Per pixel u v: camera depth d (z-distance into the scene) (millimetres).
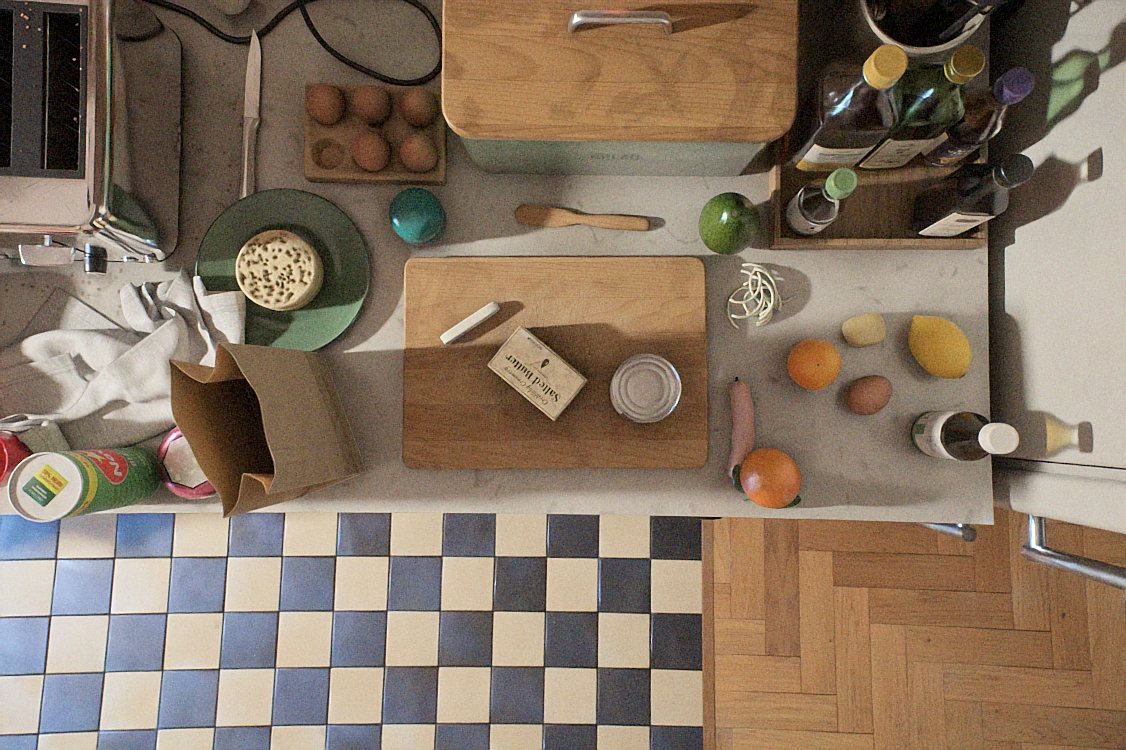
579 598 2040
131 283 1170
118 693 2025
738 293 1183
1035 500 1112
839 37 1134
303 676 2027
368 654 2030
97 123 1002
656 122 1008
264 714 2022
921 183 1188
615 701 2024
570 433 1149
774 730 2021
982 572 2047
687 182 1193
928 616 2040
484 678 2027
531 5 1017
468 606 2038
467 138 1043
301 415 995
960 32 1066
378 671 2028
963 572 2047
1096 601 2044
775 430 1170
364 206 1189
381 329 1178
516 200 1191
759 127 1008
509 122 1008
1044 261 1098
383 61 1203
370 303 1180
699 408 1152
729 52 1014
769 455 1103
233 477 941
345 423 1155
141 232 1077
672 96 1011
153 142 1102
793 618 2038
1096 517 991
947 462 1168
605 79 1012
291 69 1202
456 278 1163
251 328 1166
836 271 1185
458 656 2030
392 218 1129
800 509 1163
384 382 1173
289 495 1064
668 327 1159
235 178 1191
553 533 2050
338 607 2037
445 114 1009
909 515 1163
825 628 2037
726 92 1011
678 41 1015
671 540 2049
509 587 2041
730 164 1129
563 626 2035
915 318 1155
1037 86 1131
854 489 1165
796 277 1184
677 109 1010
